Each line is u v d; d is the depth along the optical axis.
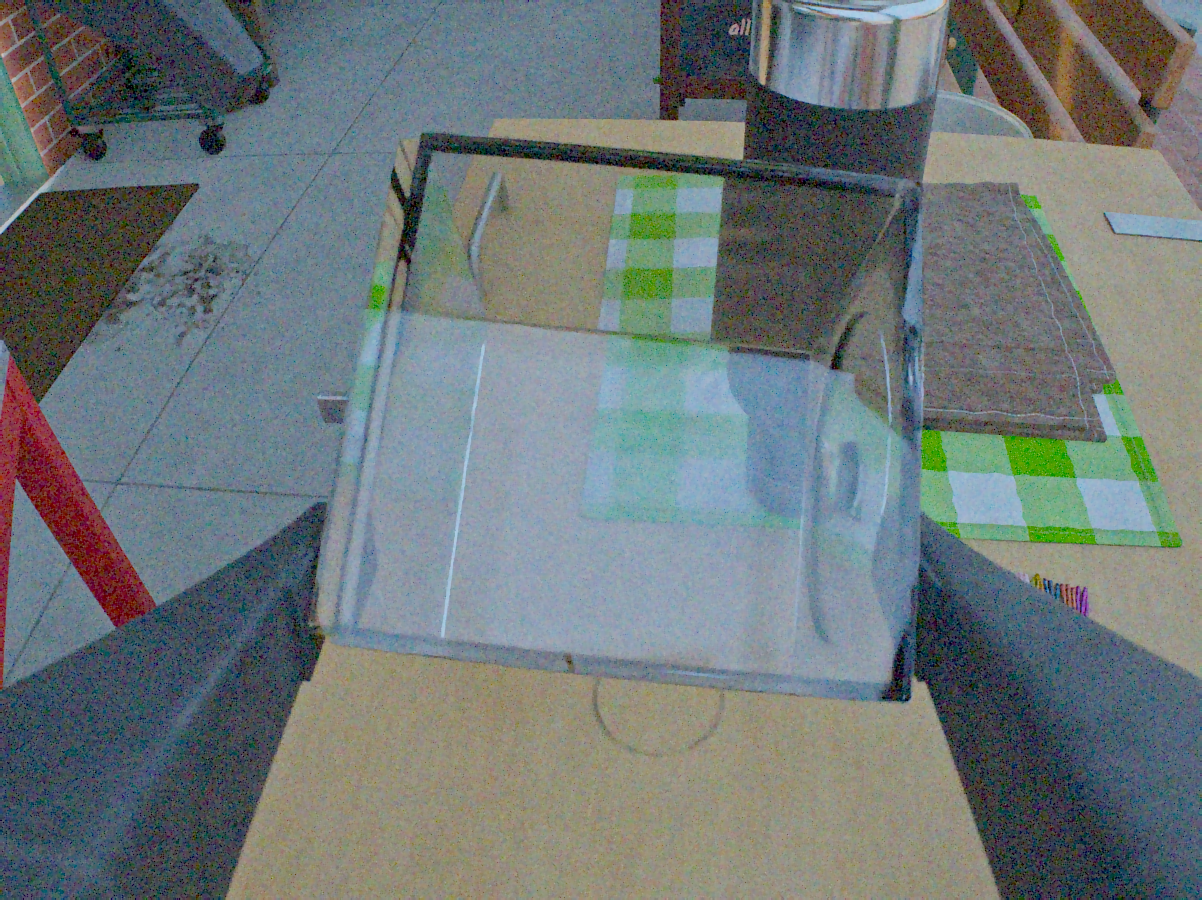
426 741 0.397
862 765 0.382
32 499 0.770
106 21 0.117
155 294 1.987
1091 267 0.635
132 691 0.092
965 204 0.665
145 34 0.118
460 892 0.350
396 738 0.398
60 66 2.429
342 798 0.379
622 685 0.414
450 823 0.370
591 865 0.356
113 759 0.081
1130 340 0.575
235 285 1.993
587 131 0.799
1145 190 0.714
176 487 1.561
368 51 2.946
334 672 0.423
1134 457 0.500
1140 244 0.656
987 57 1.317
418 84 2.721
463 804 0.376
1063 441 0.511
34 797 0.075
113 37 0.120
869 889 0.344
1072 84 1.015
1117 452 0.503
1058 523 0.469
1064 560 0.453
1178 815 0.073
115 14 0.116
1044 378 0.527
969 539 0.465
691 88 2.084
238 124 2.598
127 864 0.074
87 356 1.839
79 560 0.834
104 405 1.725
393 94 2.678
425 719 0.405
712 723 0.399
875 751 0.386
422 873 0.355
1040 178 0.727
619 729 0.399
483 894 0.349
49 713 0.087
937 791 0.371
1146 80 0.842
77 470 1.599
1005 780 0.094
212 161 2.436
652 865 0.355
